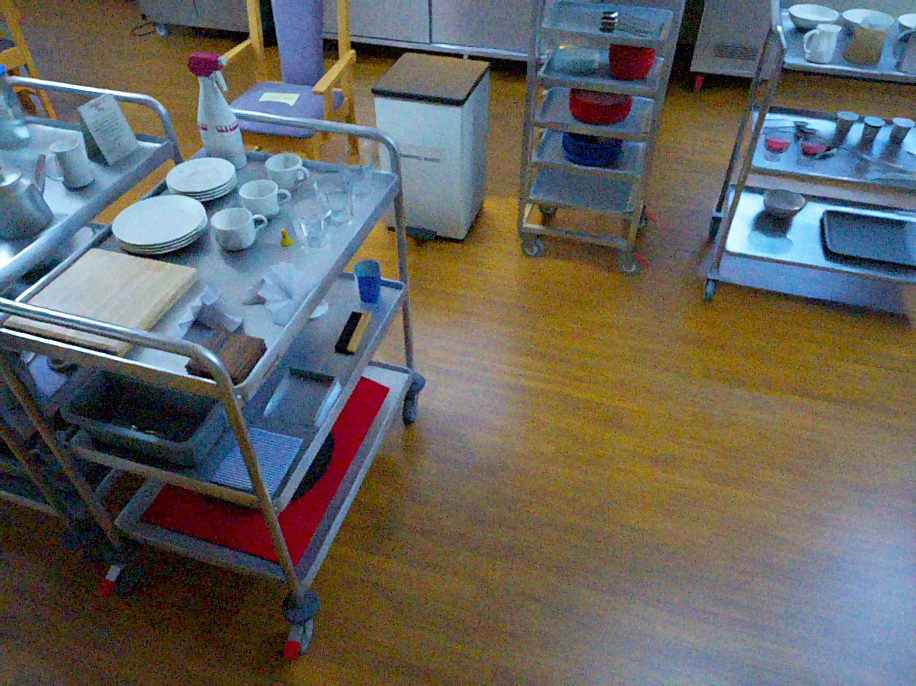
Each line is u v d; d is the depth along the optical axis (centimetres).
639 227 300.2
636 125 250.1
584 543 190.9
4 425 147.0
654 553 188.6
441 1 399.2
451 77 264.0
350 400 202.8
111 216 312.4
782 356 244.3
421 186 280.7
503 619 175.3
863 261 248.4
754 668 166.2
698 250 291.1
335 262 139.5
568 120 253.3
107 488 182.1
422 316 261.0
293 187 162.7
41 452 180.5
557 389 233.3
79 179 163.2
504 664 167.2
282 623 174.8
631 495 202.3
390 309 179.2
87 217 156.8
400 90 255.6
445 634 172.6
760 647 169.9
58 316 112.3
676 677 164.8
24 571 185.6
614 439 217.5
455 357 244.8
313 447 147.8
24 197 146.7
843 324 256.5
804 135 246.2
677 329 255.0
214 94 159.2
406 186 283.0
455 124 257.8
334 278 140.4
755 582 182.3
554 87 270.5
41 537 193.1
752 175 336.1
